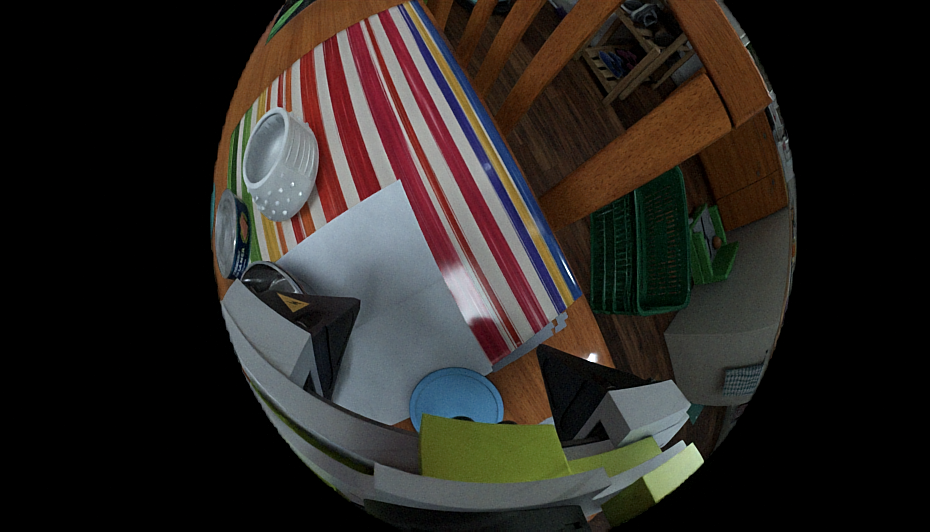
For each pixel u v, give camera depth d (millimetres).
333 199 201
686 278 898
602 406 76
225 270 109
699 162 1509
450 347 207
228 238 119
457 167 238
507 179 249
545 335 231
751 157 985
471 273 224
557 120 1196
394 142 226
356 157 214
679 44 831
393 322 198
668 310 818
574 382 98
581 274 1080
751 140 935
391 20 251
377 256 205
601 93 1328
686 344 1000
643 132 170
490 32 1212
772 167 792
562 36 197
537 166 1117
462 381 199
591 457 56
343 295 189
